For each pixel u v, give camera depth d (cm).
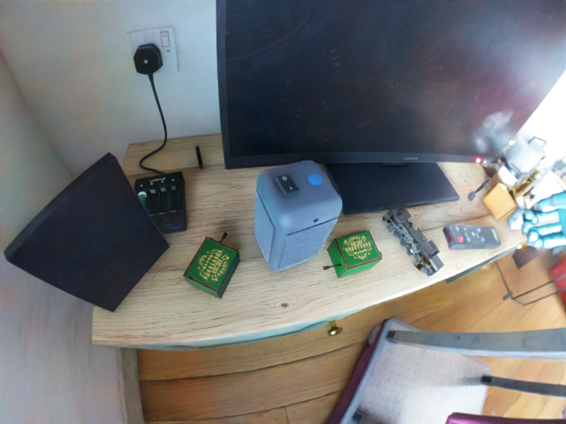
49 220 12.9
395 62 24.8
